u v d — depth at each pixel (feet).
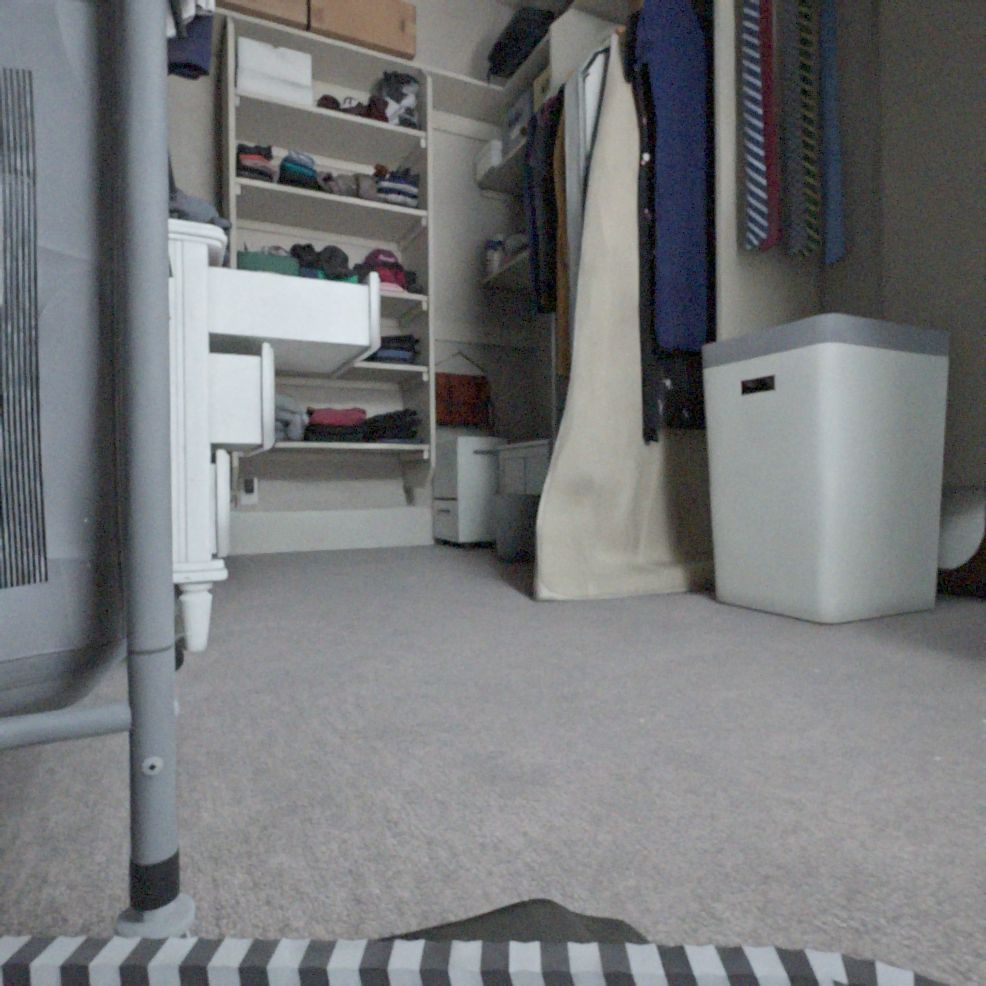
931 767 2.196
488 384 10.640
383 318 10.178
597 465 5.751
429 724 2.638
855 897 1.514
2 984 0.446
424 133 9.238
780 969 0.442
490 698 2.953
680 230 5.859
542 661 3.560
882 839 1.758
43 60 1.125
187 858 1.698
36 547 1.153
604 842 1.759
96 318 1.160
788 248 5.700
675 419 6.011
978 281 5.128
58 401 1.146
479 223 10.941
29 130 1.120
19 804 1.992
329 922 1.445
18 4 1.110
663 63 5.736
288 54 8.543
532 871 1.630
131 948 0.464
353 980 0.442
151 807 1.109
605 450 5.759
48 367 1.140
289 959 0.452
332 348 4.447
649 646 3.865
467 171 10.842
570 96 6.316
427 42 10.527
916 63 5.529
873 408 4.480
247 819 1.896
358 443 8.865
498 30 11.072
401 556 8.846
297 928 1.426
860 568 4.487
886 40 5.759
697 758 2.290
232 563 8.204
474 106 10.444
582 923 1.330
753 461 4.867
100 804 1.990
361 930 1.418
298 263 8.588
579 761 2.274
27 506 1.142
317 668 3.460
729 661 3.525
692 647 3.832
